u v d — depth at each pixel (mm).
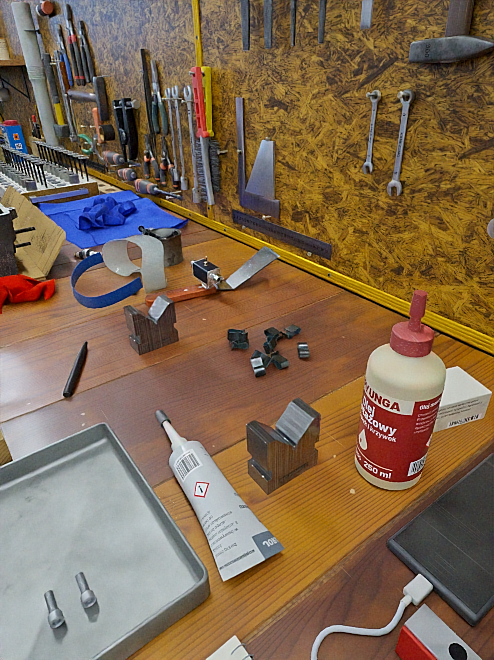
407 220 601
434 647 250
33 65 1664
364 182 640
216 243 960
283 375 537
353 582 318
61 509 376
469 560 319
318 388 513
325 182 703
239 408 486
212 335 624
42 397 514
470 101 486
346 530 354
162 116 1048
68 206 1256
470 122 493
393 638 286
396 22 526
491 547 327
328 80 635
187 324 653
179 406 493
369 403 357
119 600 309
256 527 340
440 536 336
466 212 530
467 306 568
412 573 322
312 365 553
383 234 641
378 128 592
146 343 583
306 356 563
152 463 421
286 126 735
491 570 312
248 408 486
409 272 625
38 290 725
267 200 833
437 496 379
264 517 367
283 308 688
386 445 359
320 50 630
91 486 396
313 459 407
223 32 790
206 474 367
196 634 292
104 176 1557
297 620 297
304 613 301
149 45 1019
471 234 533
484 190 504
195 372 548
